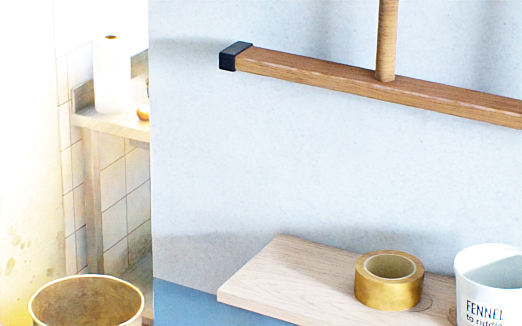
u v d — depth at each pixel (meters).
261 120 2.173
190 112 2.236
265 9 2.089
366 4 2.000
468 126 1.995
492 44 1.926
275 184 2.208
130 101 4.064
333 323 1.976
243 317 2.350
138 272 4.480
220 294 2.060
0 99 3.711
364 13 2.008
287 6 2.068
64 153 4.054
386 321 1.980
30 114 3.858
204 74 2.193
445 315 1.997
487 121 1.891
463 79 1.970
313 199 2.182
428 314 1.999
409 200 2.095
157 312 2.445
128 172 4.426
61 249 4.166
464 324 1.932
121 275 4.460
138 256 4.610
